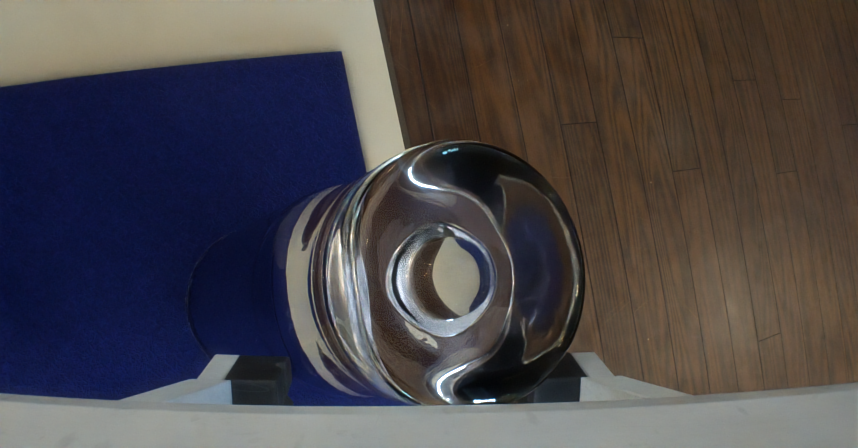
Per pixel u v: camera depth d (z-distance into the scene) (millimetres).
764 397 91
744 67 1505
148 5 236
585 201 1245
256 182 242
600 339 1223
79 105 218
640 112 1335
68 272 211
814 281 1530
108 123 222
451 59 1159
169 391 116
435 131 1128
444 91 1145
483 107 1174
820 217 1570
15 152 207
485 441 81
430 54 1142
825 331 1531
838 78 1693
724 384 1353
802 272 1512
